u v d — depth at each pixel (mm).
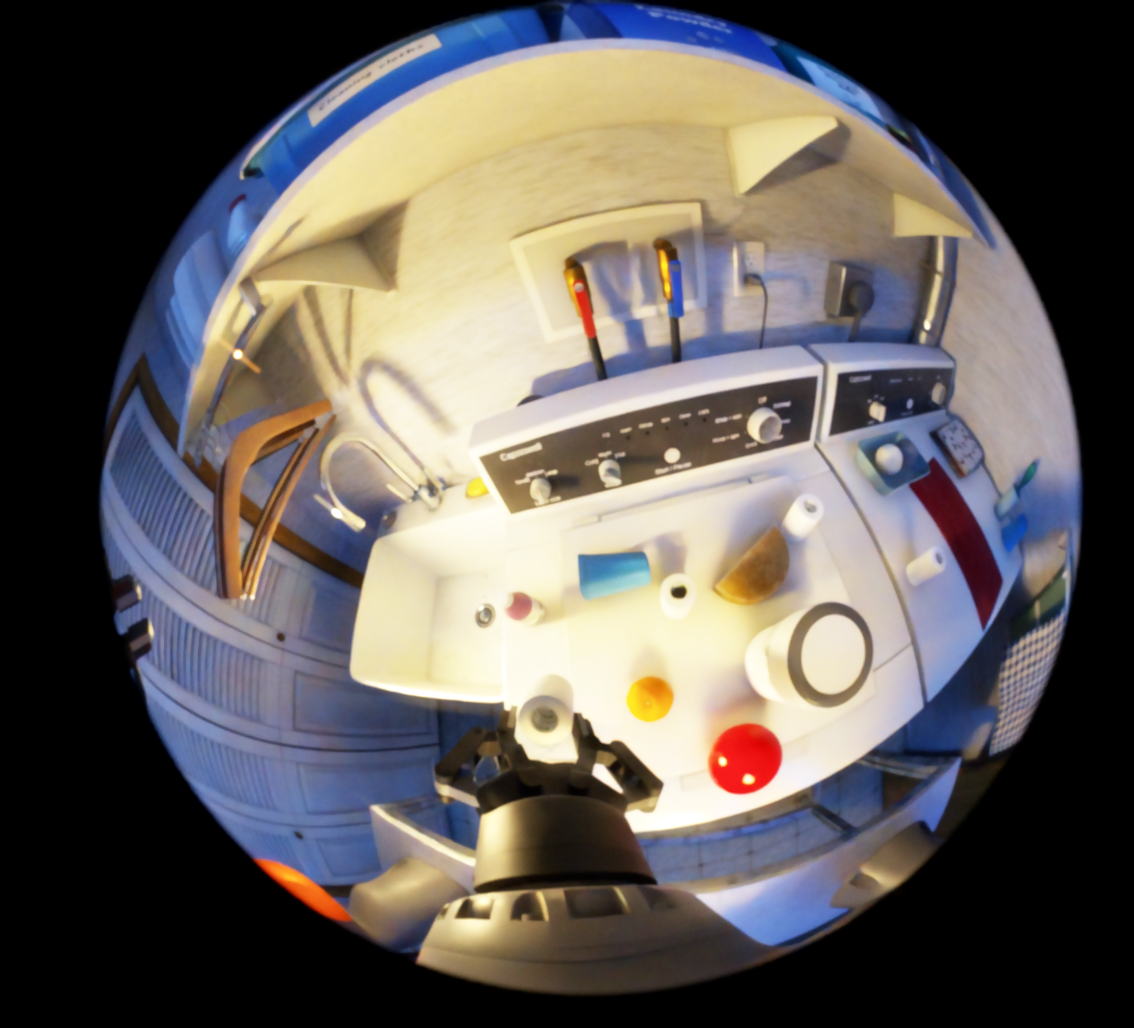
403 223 239
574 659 358
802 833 371
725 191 246
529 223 295
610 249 335
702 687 295
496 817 65
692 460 479
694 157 202
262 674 362
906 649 213
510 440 442
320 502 716
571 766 124
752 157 157
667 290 360
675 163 216
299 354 339
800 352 391
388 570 746
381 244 253
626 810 91
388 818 220
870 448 408
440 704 1149
